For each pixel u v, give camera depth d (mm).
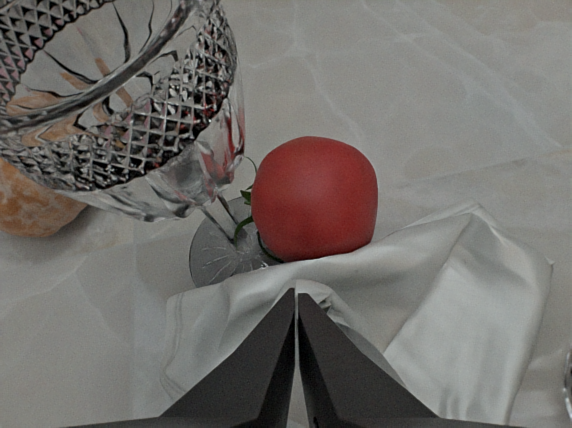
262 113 269
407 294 181
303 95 268
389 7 285
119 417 208
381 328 190
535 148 220
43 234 243
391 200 225
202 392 76
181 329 216
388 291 182
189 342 197
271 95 274
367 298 189
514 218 207
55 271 252
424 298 196
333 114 257
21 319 243
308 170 168
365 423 58
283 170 171
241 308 174
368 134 246
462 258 198
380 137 243
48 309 242
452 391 179
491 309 187
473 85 244
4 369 232
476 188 218
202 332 198
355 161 173
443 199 219
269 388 78
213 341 199
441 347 187
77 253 255
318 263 174
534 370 178
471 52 254
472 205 208
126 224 256
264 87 278
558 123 223
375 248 175
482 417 169
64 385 221
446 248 178
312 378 93
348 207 167
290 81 276
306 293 119
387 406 71
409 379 185
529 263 184
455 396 177
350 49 276
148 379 212
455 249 200
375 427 53
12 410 221
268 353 88
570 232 199
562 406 171
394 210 222
